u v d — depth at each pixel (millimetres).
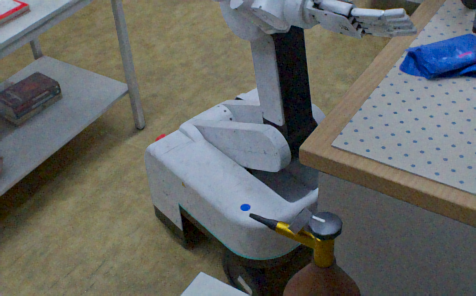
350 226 1258
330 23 1115
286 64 1681
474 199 1083
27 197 2467
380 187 1154
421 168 1142
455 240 1129
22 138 2418
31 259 2231
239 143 1914
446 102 1281
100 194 2456
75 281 2147
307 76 1747
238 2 1230
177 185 2001
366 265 1299
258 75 1744
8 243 2293
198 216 1980
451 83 1328
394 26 1049
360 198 1198
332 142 1214
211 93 2912
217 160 1989
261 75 1733
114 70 3101
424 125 1231
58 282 2148
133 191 2458
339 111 1285
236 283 2037
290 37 1656
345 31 1116
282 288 2077
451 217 1104
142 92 2949
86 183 2507
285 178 2145
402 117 1254
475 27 1457
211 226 1937
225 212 1830
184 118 2784
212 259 2184
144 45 3259
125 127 2760
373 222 1216
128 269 2173
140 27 3398
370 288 1335
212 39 3265
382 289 1316
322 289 1080
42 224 2354
